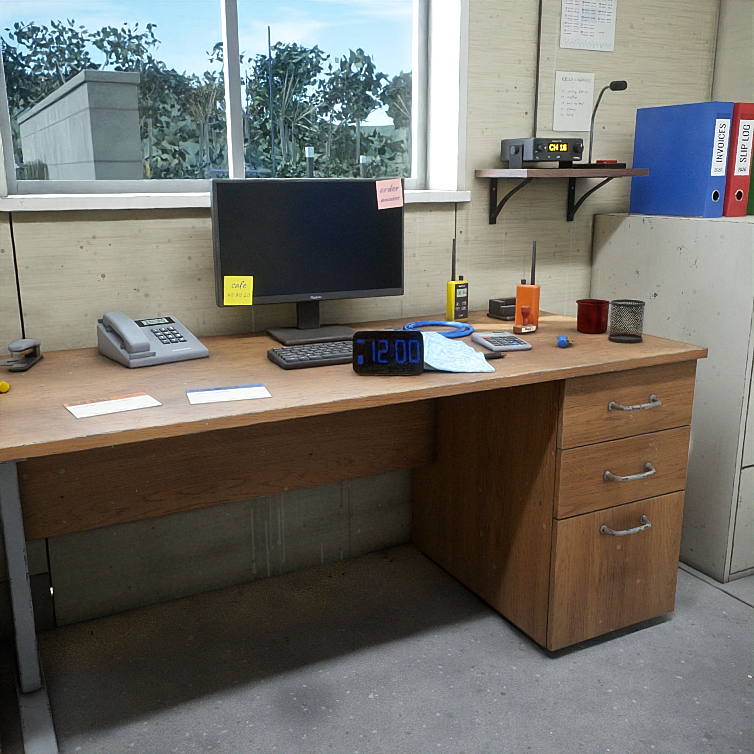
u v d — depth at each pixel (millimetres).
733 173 2348
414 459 2307
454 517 2279
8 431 1336
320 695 1842
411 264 2353
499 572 2108
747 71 2614
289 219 1986
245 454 2062
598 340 2039
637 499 1977
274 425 2082
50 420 1395
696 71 2694
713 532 2342
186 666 1954
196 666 1953
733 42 2648
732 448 2249
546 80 2432
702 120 2297
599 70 2514
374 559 2487
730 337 2212
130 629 2114
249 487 2087
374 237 2085
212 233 1946
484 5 2284
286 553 2368
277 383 1634
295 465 2135
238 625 2129
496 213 2425
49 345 1945
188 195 1990
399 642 2048
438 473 2331
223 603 2238
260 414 1447
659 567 2068
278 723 1750
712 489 2327
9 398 1534
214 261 1957
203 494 2033
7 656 2001
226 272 1954
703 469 2347
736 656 1987
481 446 2115
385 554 2520
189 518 2205
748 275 2141
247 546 2305
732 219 2262
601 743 1686
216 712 1787
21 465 1818
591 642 2046
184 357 1832
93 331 1984
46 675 1924
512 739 1698
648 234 2429
